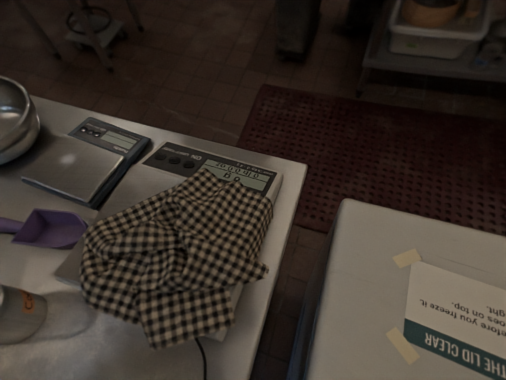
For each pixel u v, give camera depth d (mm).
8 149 630
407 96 1962
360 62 2125
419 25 1608
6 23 2406
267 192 559
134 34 2349
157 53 2252
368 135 1814
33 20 2024
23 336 510
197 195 523
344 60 2145
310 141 1812
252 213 512
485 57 1584
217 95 2041
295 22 1892
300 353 790
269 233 584
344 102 1946
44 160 643
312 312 706
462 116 1854
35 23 2037
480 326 544
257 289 536
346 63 2131
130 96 2056
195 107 1996
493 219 1542
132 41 2314
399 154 1741
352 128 1864
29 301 504
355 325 547
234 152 680
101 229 496
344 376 514
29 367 502
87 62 2214
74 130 698
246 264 456
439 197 1620
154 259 469
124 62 2211
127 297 458
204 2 2511
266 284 539
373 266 593
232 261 451
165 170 581
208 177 546
